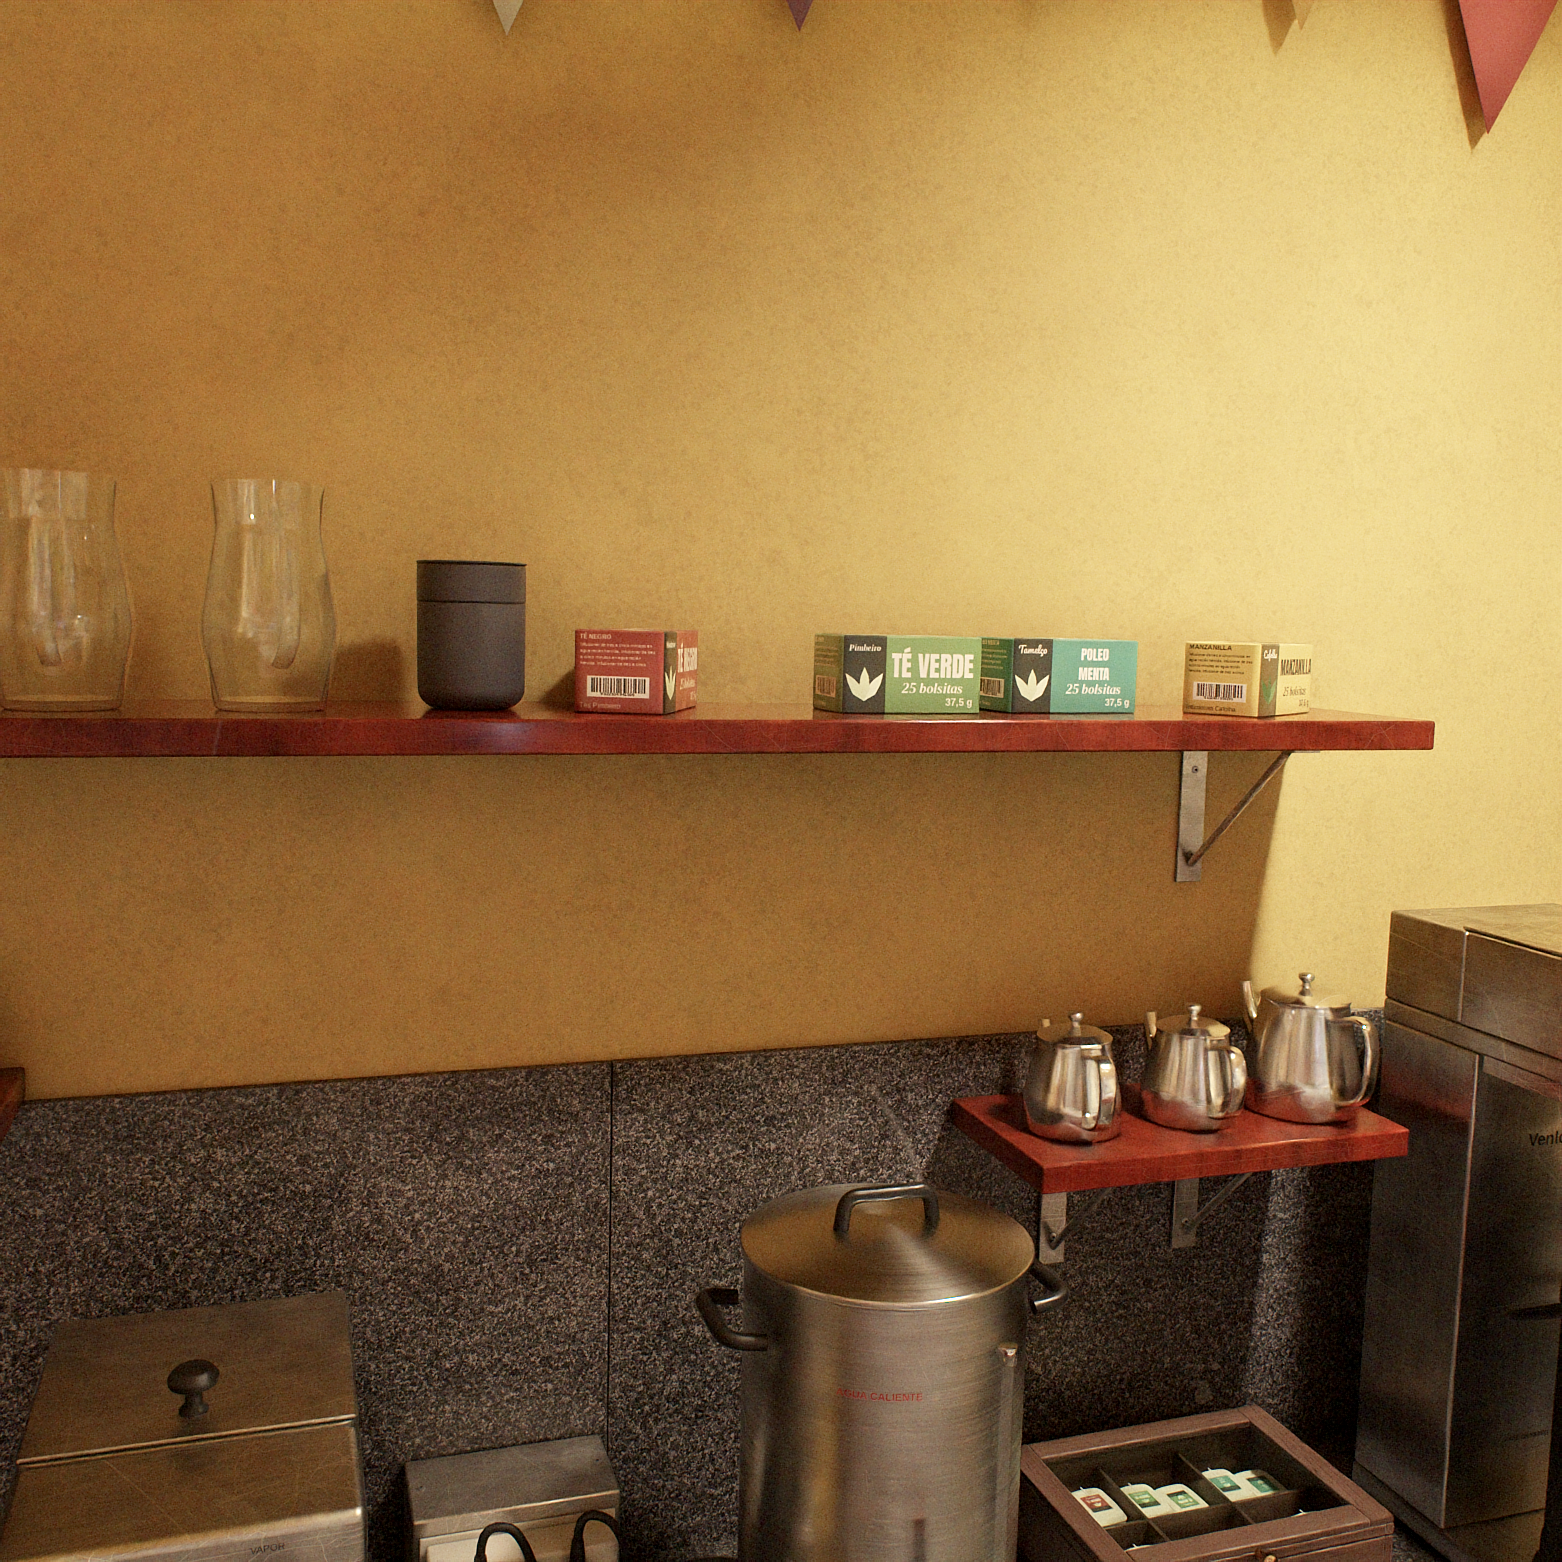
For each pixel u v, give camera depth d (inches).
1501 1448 60.59
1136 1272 65.22
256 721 43.89
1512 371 66.68
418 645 49.41
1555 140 66.04
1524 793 69.47
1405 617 66.35
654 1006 57.63
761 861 58.33
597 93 53.28
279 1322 47.62
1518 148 65.49
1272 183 61.96
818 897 59.22
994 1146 57.74
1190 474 62.27
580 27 52.85
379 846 53.80
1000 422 59.40
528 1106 56.07
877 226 56.97
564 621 54.96
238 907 52.55
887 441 58.04
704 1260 58.93
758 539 56.88
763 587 57.14
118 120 48.74
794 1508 45.78
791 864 58.72
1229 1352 67.22
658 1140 57.80
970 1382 45.05
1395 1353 62.39
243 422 50.88
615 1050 57.34
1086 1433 65.33
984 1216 49.90
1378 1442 63.42
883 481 58.16
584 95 53.15
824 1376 44.82
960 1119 60.63
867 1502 44.82
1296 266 62.73
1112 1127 56.87
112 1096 51.67
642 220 54.25
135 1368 44.57
